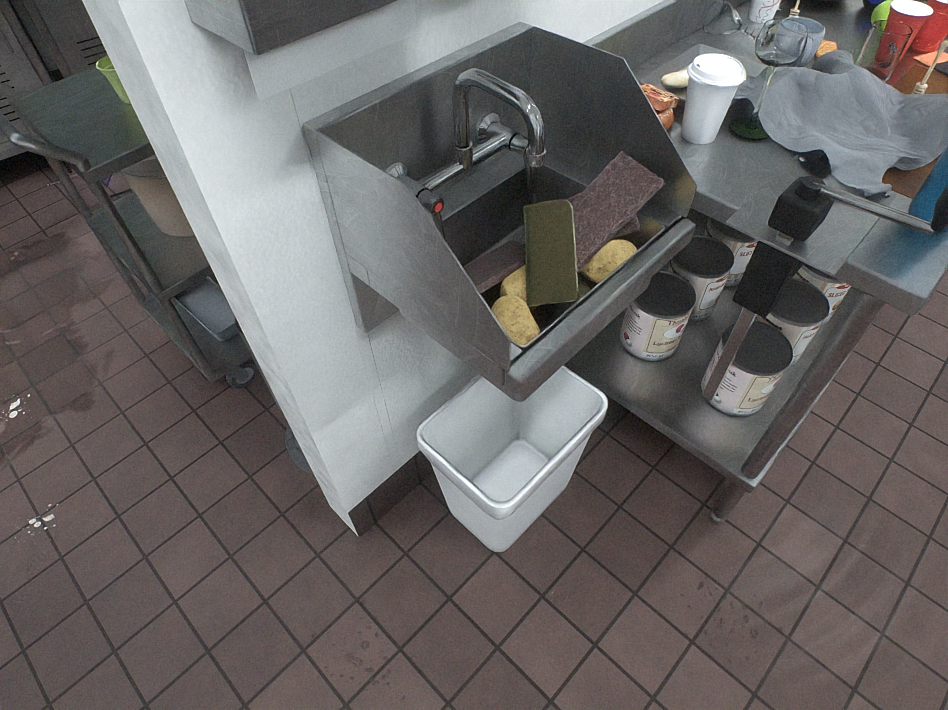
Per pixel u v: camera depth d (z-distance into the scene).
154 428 1.741
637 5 1.146
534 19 0.954
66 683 1.307
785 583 1.418
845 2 1.430
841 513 1.527
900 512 1.524
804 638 1.338
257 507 1.575
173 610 1.408
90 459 1.678
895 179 0.955
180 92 0.617
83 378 1.867
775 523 1.515
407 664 1.325
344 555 1.488
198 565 1.478
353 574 1.457
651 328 1.442
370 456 1.338
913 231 0.873
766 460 1.250
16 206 2.466
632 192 0.883
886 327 1.931
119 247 1.504
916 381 1.789
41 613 1.406
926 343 1.884
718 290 1.540
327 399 1.103
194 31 0.594
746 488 1.324
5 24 2.193
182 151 0.657
